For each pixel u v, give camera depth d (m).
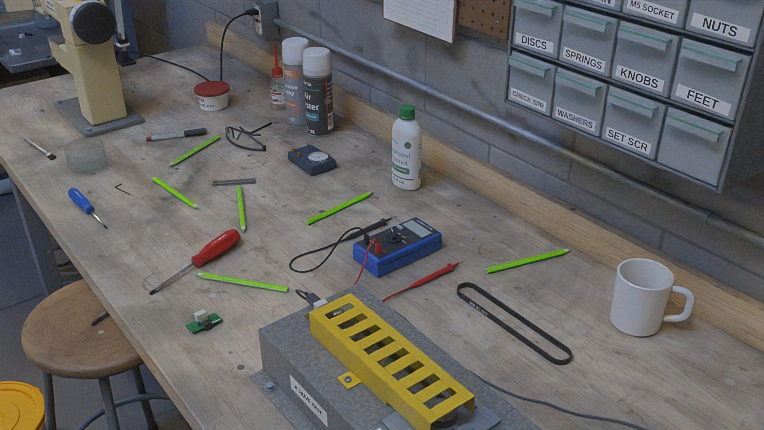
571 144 1.331
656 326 1.153
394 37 1.640
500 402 0.935
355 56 1.752
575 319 1.198
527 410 1.031
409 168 1.529
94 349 1.576
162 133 1.807
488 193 1.518
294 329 1.058
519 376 1.088
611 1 0.994
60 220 1.467
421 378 0.918
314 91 1.718
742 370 1.096
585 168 1.321
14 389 1.929
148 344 1.153
